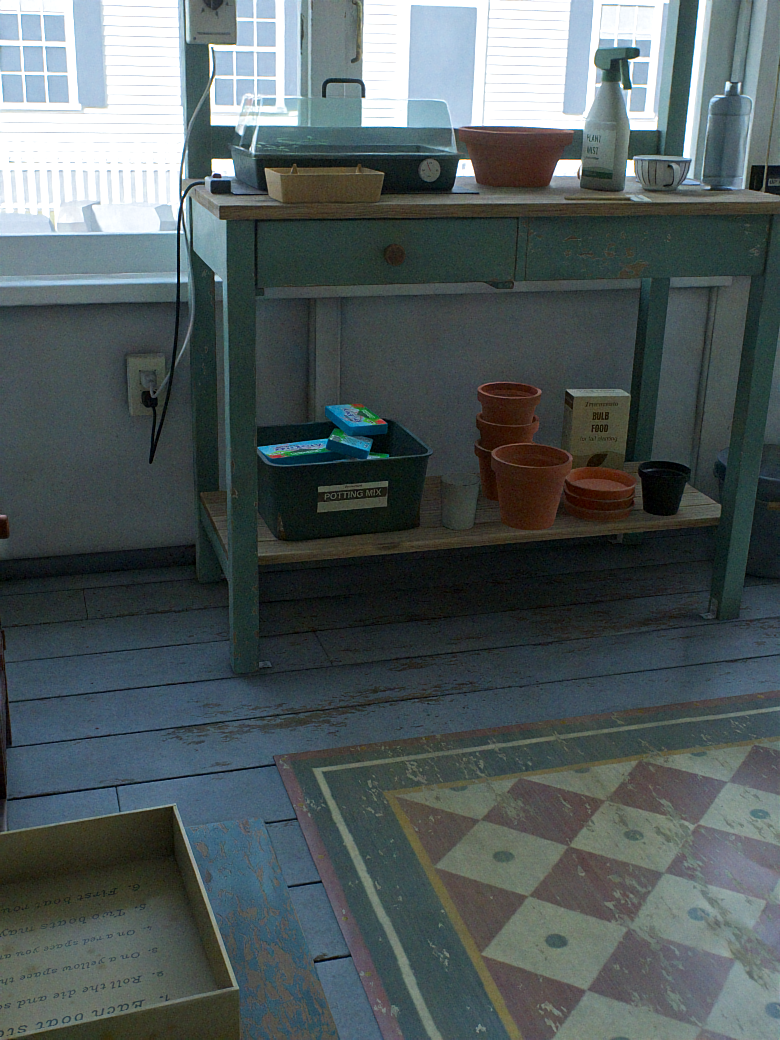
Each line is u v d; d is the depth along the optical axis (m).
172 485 2.552
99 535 2.546
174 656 2.221
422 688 2.132
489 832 1.738
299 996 0.778
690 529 2.888
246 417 2.004
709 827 1.762
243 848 0.921
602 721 2.037
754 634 2.365
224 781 1.845
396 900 1.593
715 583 2.420
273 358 2.519
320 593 2.495
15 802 1.781
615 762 1.919
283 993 0.780
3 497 2.462
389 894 1.604
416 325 2.581
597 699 2.111
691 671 2.216
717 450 2.878
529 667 2.212
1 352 2.364
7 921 0.833
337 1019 1.396
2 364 2.372
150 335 2.433
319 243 1.941
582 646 2.299
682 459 2.877
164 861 0.899
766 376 2.254
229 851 0.917
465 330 2.615
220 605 2.429
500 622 2.388
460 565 2.651
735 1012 1.419
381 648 2.271
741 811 1.802
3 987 0.775
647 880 1.645
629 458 2.725
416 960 1.488
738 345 2.796
